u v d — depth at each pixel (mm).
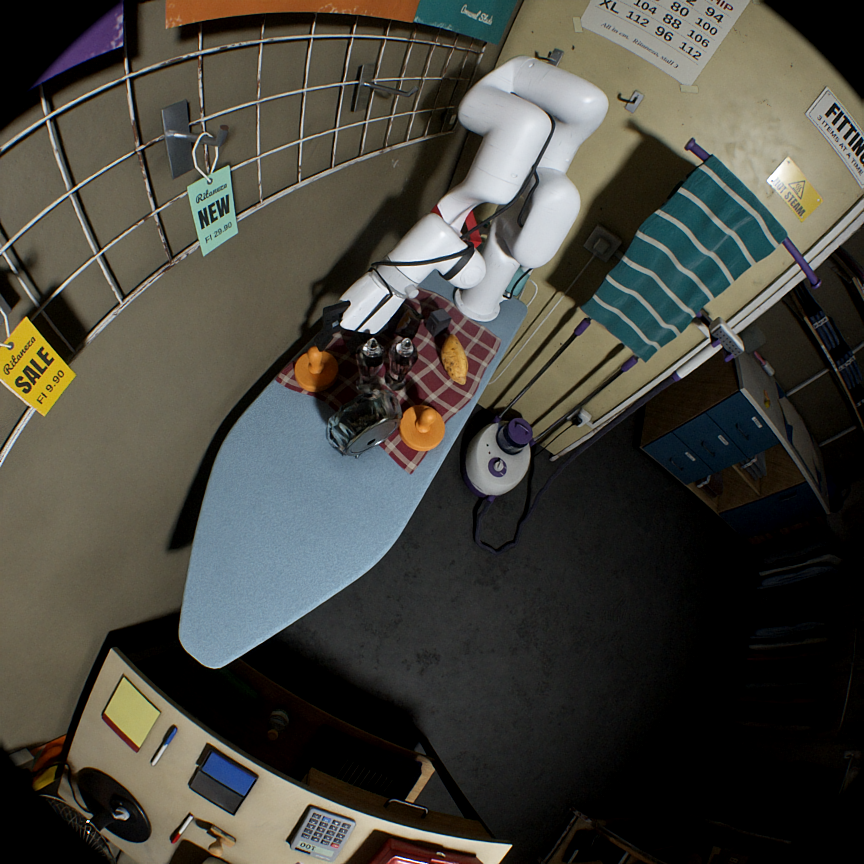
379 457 622
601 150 613
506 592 1450
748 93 274
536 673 1321
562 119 361
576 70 463
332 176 453
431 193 837
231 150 256
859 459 1269
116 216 183
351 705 1080
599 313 778
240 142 258
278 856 286
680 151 502
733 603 1804
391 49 300
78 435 263
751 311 688
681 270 569
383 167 555
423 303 804
